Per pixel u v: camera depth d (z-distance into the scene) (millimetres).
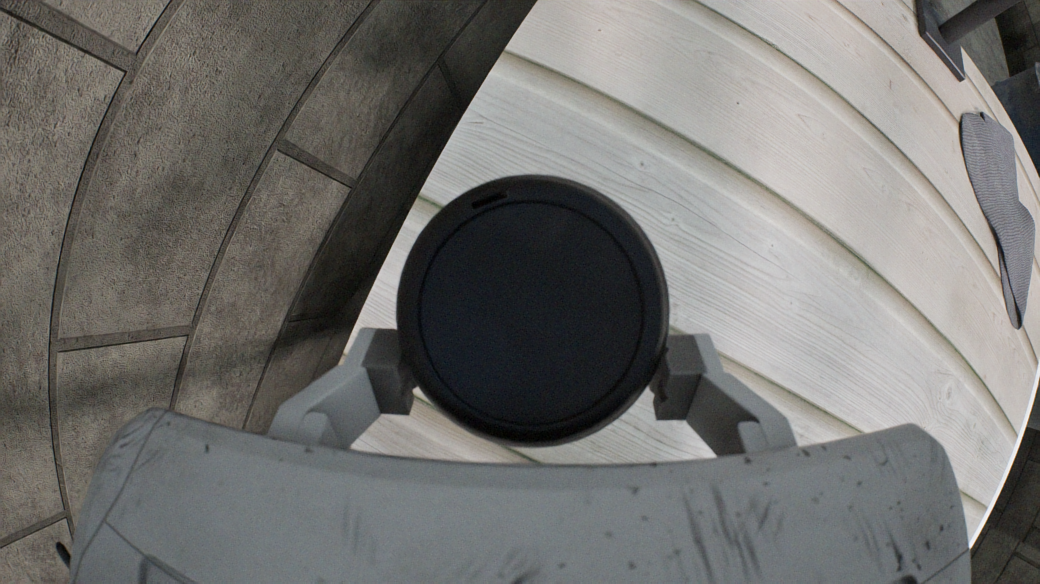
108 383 240
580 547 61
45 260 133
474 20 571
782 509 62
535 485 70
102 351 225
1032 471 451
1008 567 301
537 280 98
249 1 218
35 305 128
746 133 202
